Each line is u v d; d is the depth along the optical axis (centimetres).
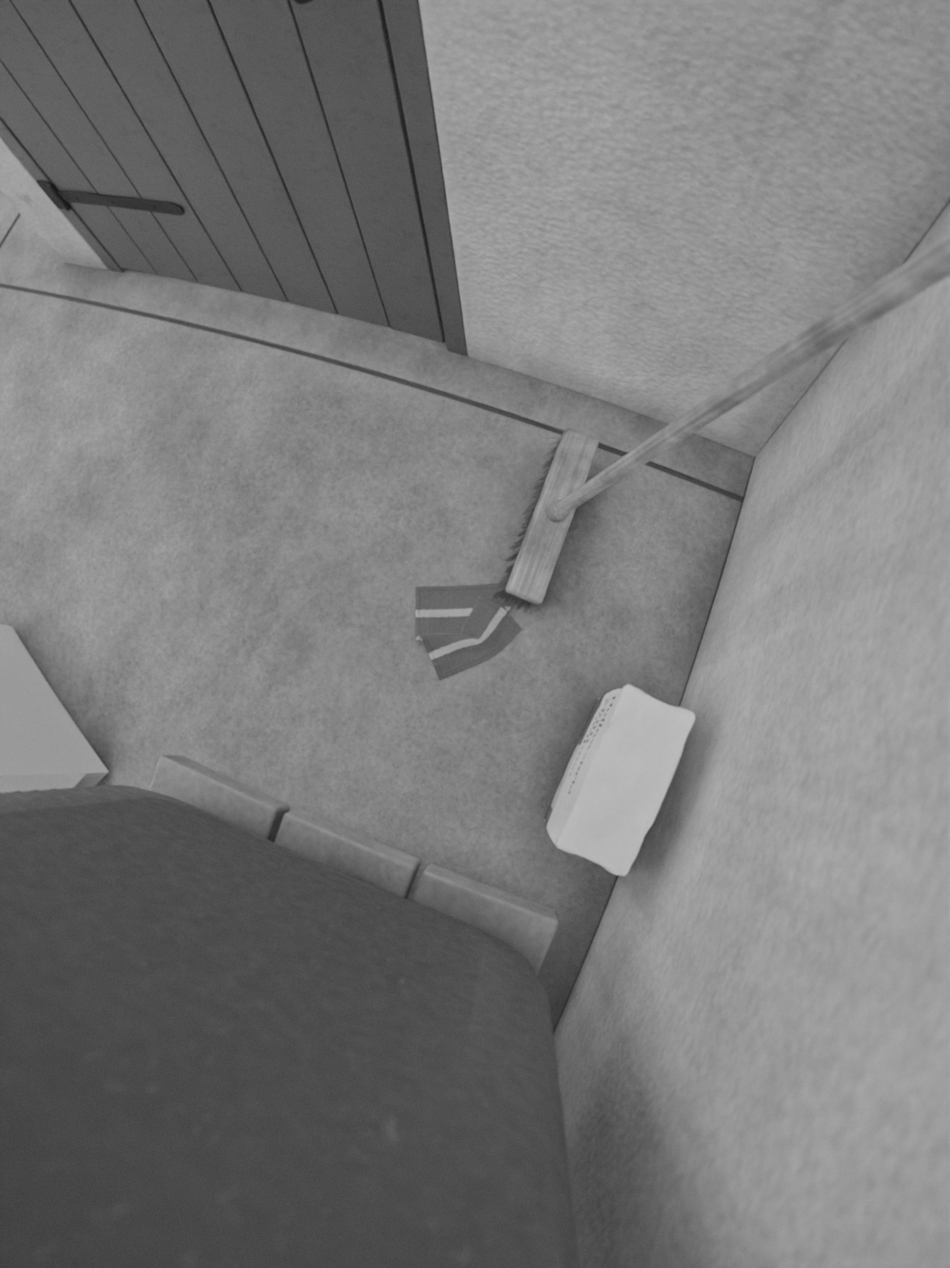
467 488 142.4
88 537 145.8
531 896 131.6
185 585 143.0
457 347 143.5
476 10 61.4
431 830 134.2
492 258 108.9
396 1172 30.7
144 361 150.8
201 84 83.5
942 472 52.7
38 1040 28.7
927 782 41.6
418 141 86.5
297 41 72.2
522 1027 59.6
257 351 149.2
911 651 50.1
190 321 151.5
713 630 127.9
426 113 80.5
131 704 140.4
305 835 97.8
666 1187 51.3
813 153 64.4
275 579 142.1
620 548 139.2
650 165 77.0
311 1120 32.8
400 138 86.9
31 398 151.8
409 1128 35.5
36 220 136.4
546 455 142.4
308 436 145.7
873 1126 31.0
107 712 140.5
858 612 63.5
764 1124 42.3
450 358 146.4
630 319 111.8
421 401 145.4
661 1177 53.3
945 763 40.2
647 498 140.3
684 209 82.3
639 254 94.9
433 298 127.7
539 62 66.6
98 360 151.8
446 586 139.9
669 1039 68.8
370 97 80.0
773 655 86.7
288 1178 27.1
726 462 140.4
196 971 44.8
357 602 140.6
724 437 137.3
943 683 43.8
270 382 148.0
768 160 68.4
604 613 137.8
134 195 118.4
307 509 143.6
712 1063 55.9
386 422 145.2
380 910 77.4
